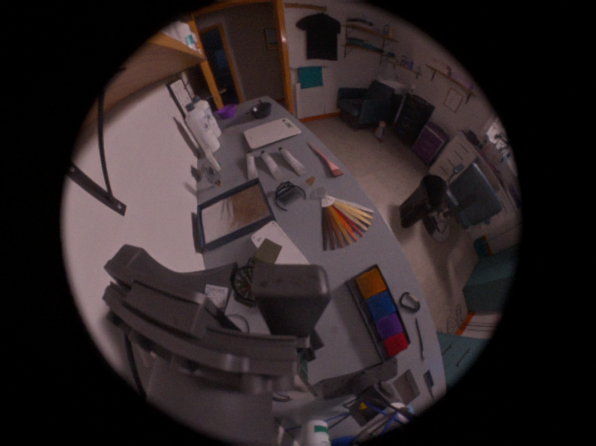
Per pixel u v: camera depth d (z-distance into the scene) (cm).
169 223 26.2
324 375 21.0
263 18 80.4
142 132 19.1
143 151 19.9
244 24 83.4
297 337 5.9
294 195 41.3
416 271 104.4
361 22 50.2
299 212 38.9
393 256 31.6
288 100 166.5
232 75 169.7
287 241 31.0
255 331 27.1
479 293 55.1
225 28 79.2
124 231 12.9
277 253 14.0
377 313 25.0
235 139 57.1
